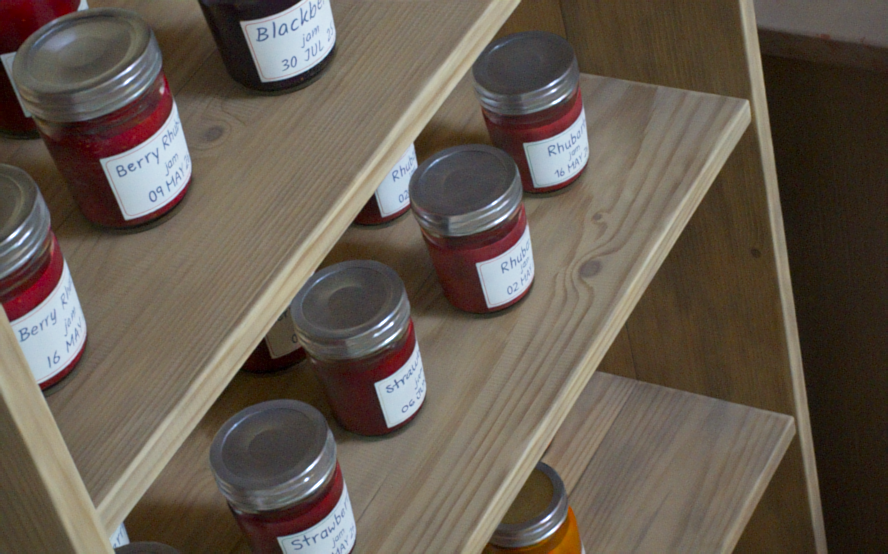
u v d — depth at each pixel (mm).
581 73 1700
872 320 1852
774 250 1733
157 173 1152
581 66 1697
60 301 1069
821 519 1960
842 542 2076
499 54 1569
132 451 1052
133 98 1117
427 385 1480
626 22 1643
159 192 1159
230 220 1167
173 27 1314
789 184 1791
